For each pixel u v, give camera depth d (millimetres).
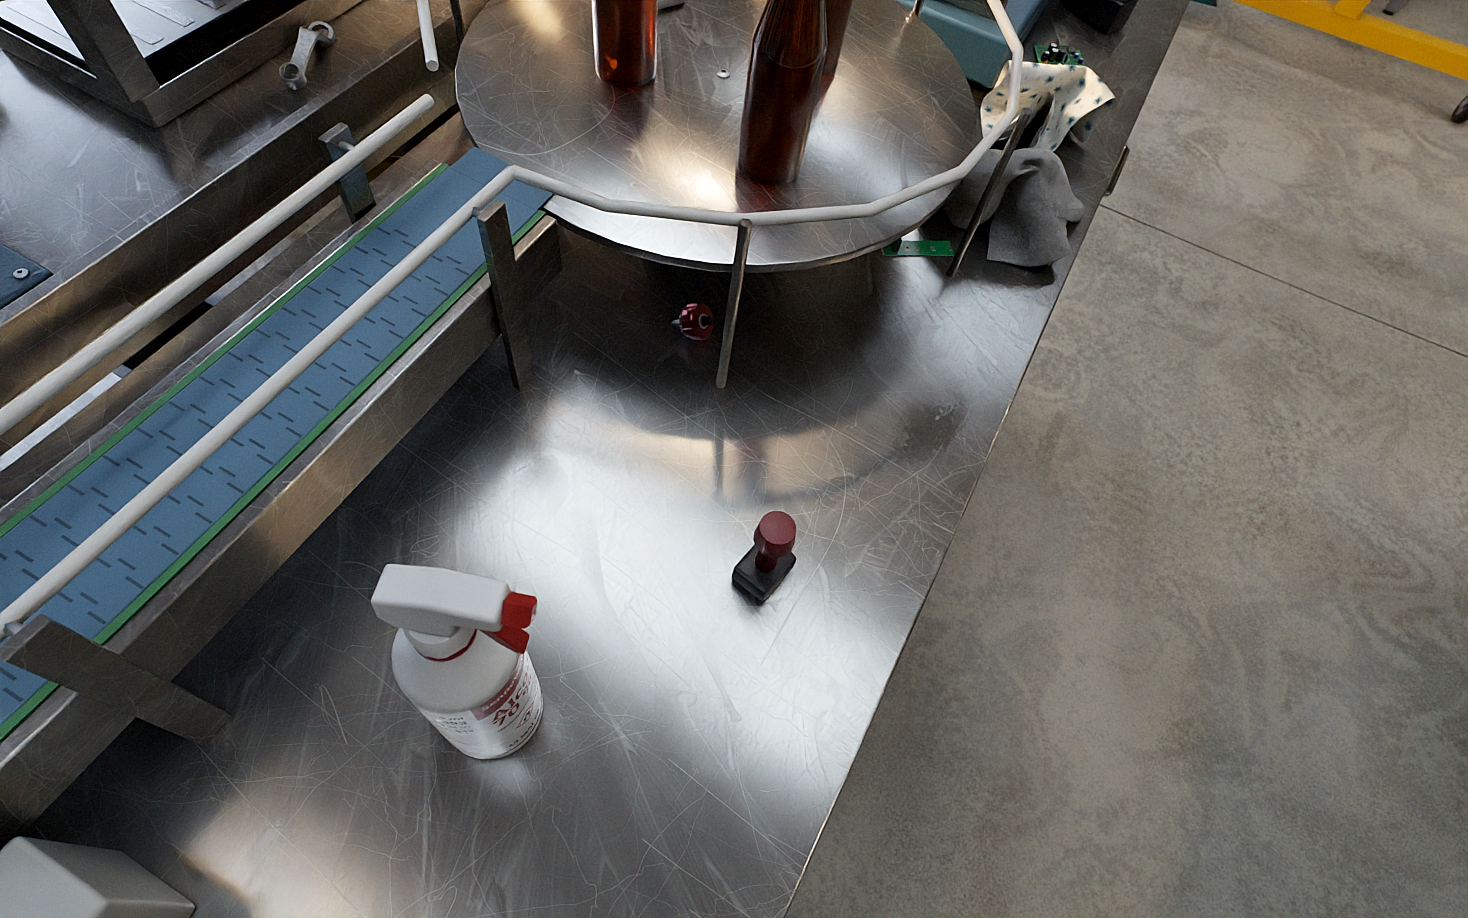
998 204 861
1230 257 2199
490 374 730
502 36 782
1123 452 1820
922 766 1420
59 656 404
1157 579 1660
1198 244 2214
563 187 586
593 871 533
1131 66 1094
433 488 666
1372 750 1516
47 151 817
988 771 1426
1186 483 1793
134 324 490
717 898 532
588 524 663
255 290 753
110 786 532
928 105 792
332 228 802
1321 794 1464
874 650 631
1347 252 2256
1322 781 1476
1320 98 2642
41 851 428
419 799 545
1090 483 1767
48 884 418
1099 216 2235
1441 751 1529
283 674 578
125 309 720
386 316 590
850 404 753
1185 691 1540
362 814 537
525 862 532
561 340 758
